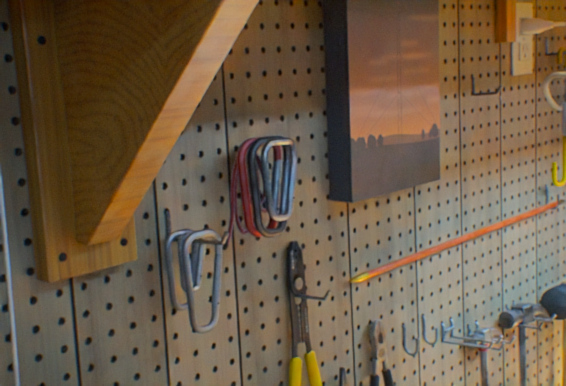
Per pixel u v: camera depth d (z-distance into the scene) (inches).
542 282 59.07
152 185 31.94
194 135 33.39
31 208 27.93
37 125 27.18
